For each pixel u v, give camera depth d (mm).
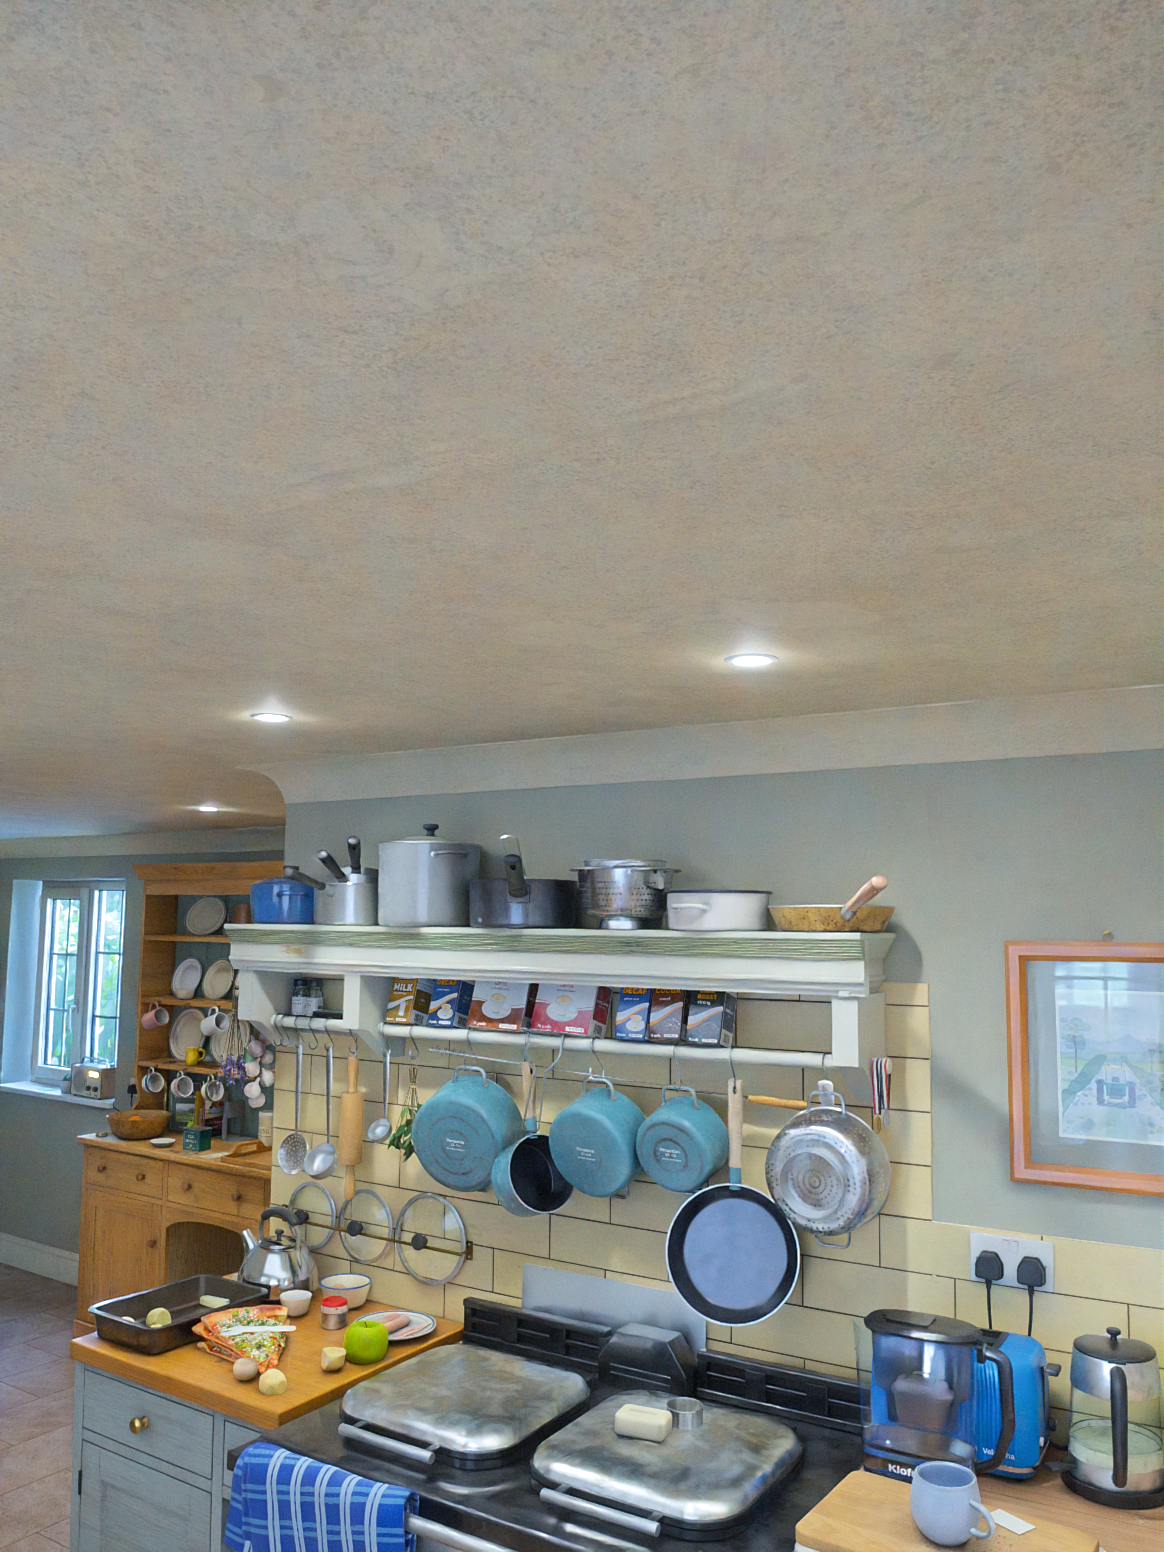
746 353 839
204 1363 2371
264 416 954
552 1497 1801
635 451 1019
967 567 1337
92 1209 4969
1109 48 533
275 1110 3053
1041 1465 1898
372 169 634
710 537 1247
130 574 1397
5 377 882
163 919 5466
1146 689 1976
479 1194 2682
